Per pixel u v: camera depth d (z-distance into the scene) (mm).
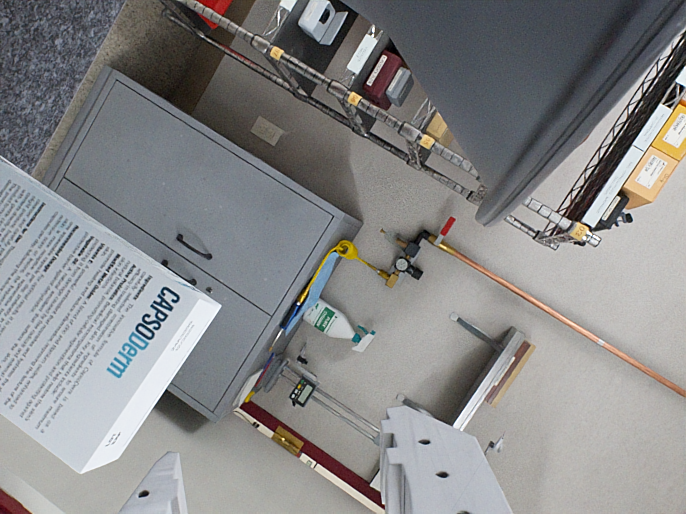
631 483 1948
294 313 1736
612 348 1910
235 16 2169
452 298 2045
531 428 2003
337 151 2111
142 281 240
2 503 2443
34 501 1207
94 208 1795
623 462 1951
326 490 2013
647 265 1929
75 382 235
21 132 309
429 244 2056
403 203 2071
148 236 1764
